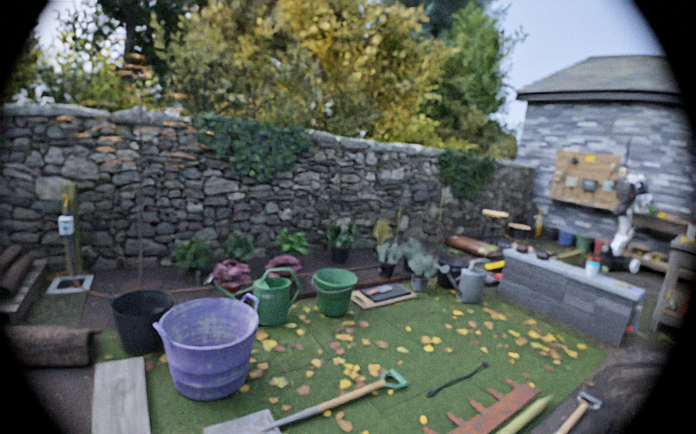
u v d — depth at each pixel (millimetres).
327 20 5856
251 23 12738
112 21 7091
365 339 2018
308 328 2090
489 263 3800
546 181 6048
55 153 2231
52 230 2285
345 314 2311
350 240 3235
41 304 1835
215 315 1677
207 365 1285
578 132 5490
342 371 1700
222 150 2899
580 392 1472
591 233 5339
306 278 2724
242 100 4480
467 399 1552
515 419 1415
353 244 3938
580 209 5505
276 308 2047
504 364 1871
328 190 3636
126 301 1713
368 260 3614
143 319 1523
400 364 1790
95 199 2441
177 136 2773
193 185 2858
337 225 3762
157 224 2780
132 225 2622
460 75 9599
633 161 4723
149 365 1515
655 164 4420
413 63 7595
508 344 2108
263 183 3269
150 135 2614
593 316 2258
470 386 1653
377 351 1916
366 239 4054
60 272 2321
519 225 5658
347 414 1398
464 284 2711
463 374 1757
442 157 4525
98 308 1960
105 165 2440
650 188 4502
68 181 2307
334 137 3582
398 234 4365
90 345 1527
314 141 3466
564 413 1370
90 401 1224
